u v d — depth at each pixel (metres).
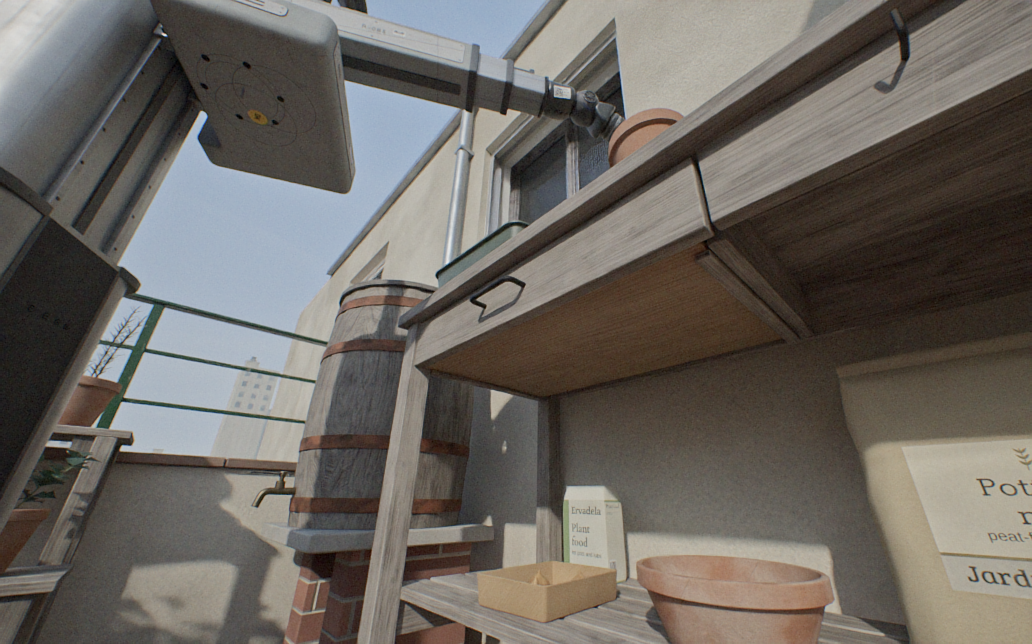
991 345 0.485
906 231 0.593
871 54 0.346
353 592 0.921
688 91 1.198
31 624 0.759
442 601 0.629
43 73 0.455
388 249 3.156
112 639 0.977
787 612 0.365
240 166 0.807
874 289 0.658
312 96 0.664
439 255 2.310
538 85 0.832
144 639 1.012
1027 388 0.428
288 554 1.269
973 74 0.289
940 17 0.315
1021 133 0.434
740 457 0.794
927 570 0.431
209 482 1.186
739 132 0.424
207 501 1.171
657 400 0.970
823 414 0.712
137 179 0.587
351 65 0.759
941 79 0.302
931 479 0.448
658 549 0.862
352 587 0.923
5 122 0.422
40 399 0.470
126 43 0.535
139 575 1.037
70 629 0.938
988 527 0.409
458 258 0.942
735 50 1.109
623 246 0.501
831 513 0.664
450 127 2.758
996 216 0.560
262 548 1.228
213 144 0.763
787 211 0.555
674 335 0.706
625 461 0.987
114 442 0.903
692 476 0.853
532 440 1.261
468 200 2.227
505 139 2.198
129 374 1.192
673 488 0.877
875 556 0.611
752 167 0.400
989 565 0.400
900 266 0.641
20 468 0.459
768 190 0.380
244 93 0.660
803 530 0.685
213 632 1.102
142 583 1.037
